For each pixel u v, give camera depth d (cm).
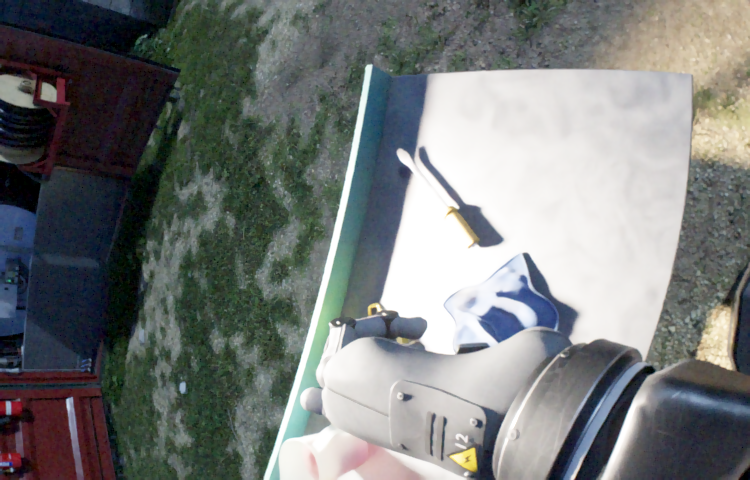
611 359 7.6
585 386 7.5
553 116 42.3
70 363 419.2
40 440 335.6
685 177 27.3
